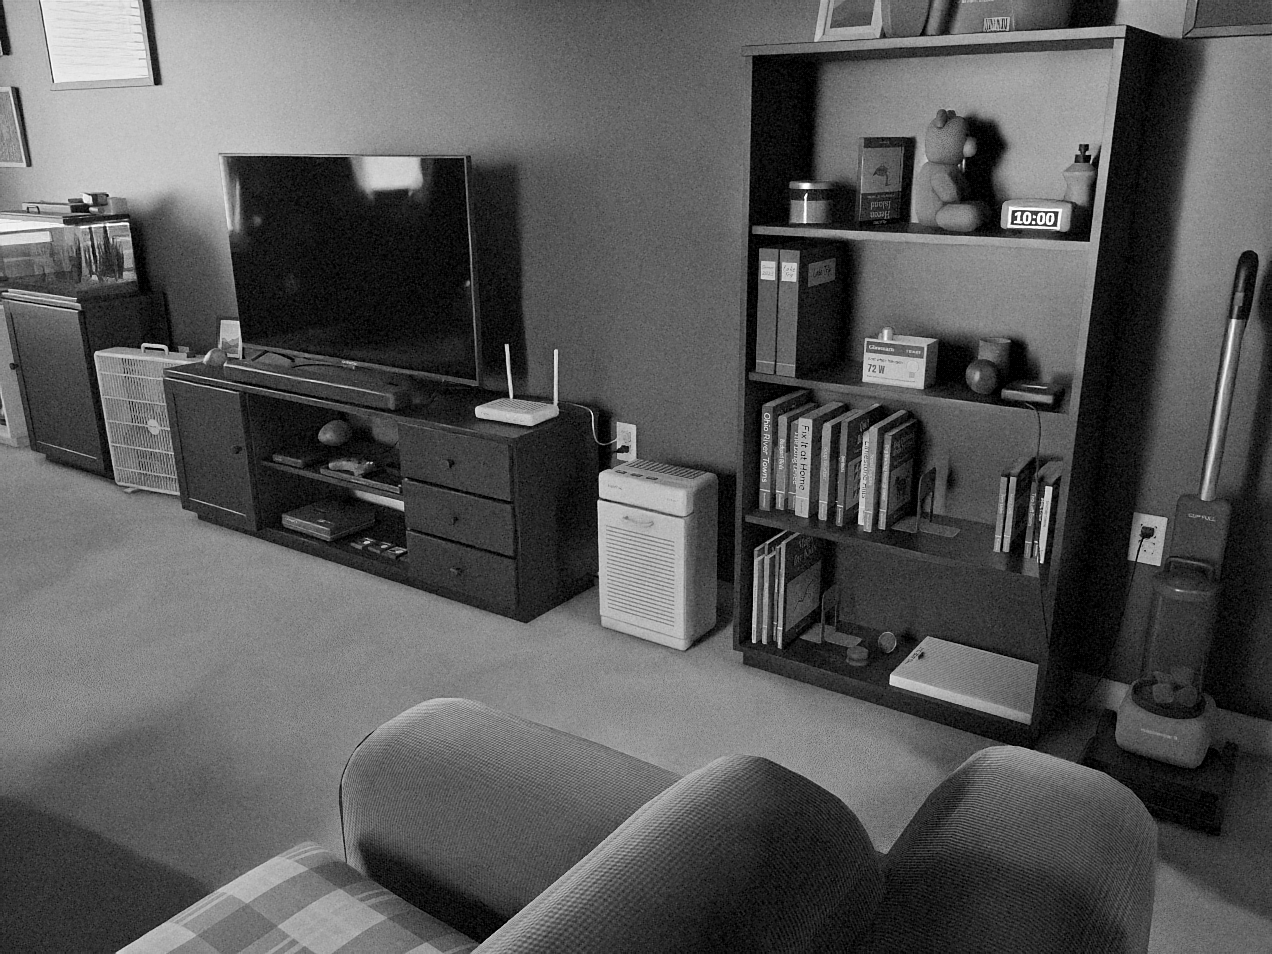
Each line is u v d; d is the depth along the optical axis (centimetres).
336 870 118.2
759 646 275.9
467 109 320.2
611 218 301.0
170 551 360.5
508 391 340.9
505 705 262.2
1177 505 217.8
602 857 72.4
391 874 128.7
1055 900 78.6
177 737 249.7
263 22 360.5
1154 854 91.9
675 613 284.9
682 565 279.2
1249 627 233.6
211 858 208.0
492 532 296.7
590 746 128.2
